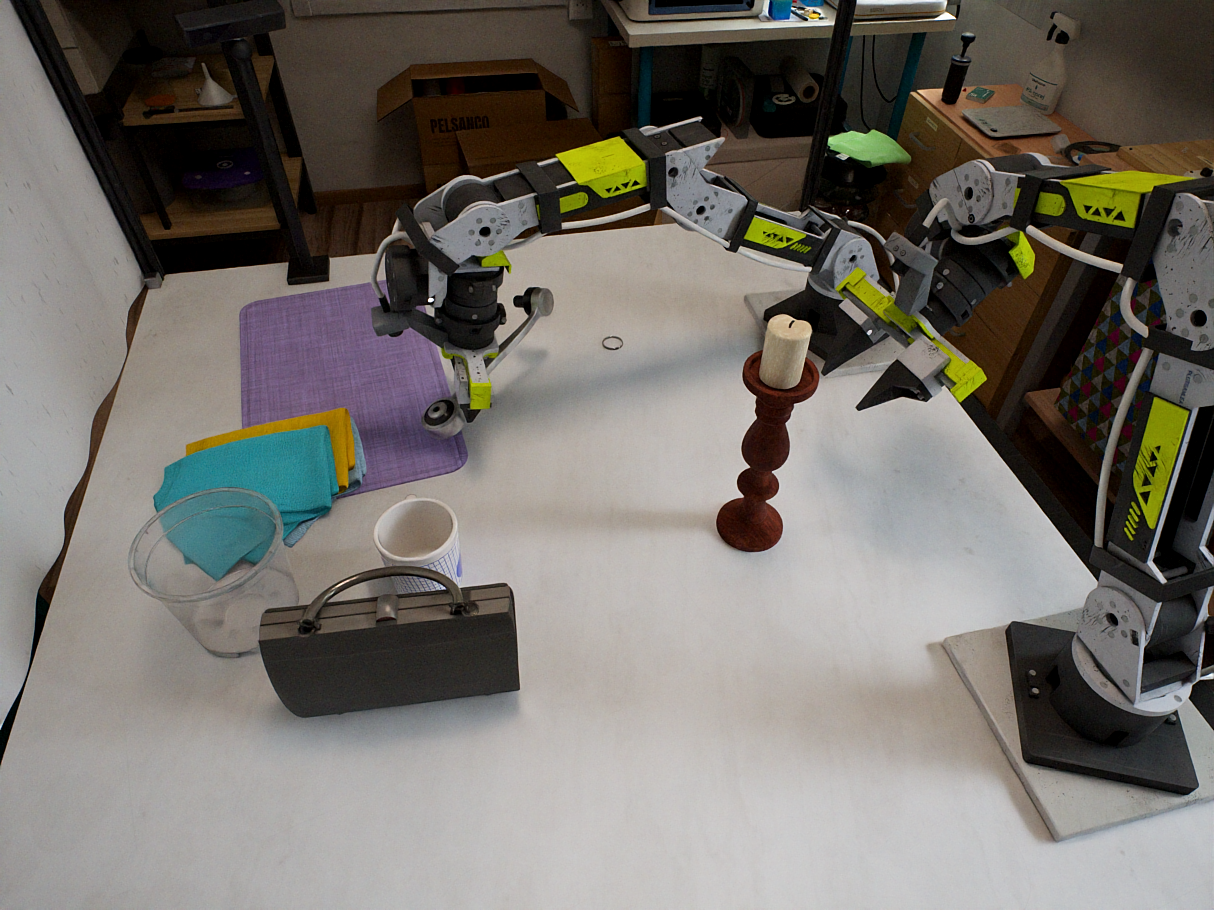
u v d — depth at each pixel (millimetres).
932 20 2349
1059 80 2162
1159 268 553
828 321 1105
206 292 1195
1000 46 2454
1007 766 722
